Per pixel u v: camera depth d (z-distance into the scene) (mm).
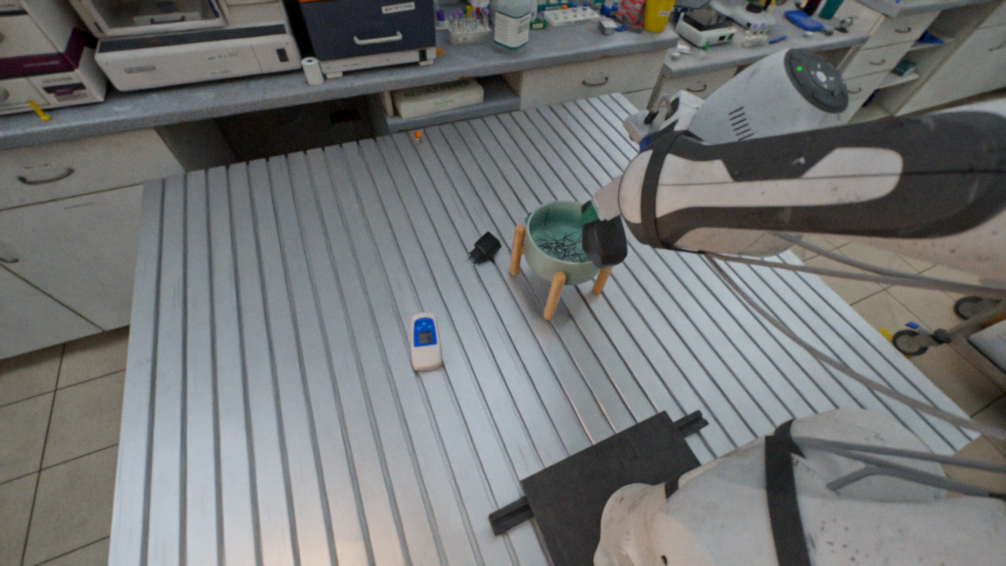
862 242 225
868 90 2424
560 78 1458
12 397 1445
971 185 175
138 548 576
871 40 2049
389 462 665
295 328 810
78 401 1453
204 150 1393
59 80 945
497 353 795
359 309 832
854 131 213
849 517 240
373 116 1756
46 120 960
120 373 1523
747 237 351
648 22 1485
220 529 605
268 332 800
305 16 1014
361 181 1061
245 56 1073
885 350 863
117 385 1496
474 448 699
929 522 217
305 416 699
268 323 812
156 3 1105
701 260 979
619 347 822
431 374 760
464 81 1394
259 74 1147
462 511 641
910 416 778
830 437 322
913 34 2161
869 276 288
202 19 1091
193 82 1100
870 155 206
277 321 803
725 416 752
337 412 708
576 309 870
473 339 810
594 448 666
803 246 340
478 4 1464
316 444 685
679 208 314
